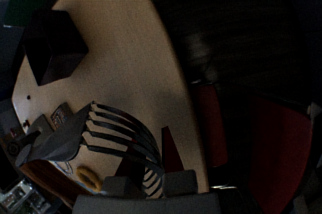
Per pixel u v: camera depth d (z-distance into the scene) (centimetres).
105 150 5.8
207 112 44.7
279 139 15.9
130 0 12.8
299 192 68.4
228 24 58.5
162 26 13.5
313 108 38.8
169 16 70.1
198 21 65.3
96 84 20.3
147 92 17.7
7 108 229.3
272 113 16.8
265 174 22.2
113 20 14.8
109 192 5.8
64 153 5.5
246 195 104.3
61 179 9.8
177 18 69.0
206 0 56.1
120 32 15.3
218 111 43.0
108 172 30.3
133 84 18.0
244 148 87.2
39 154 6.8
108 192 5.8
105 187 6.1
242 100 75.1
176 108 17.2
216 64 73.2
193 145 18.5
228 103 80.2
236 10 51.4
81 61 19.5
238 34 58.7
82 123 7.0
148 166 7.2
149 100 18.1
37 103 32.3
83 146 29.6
